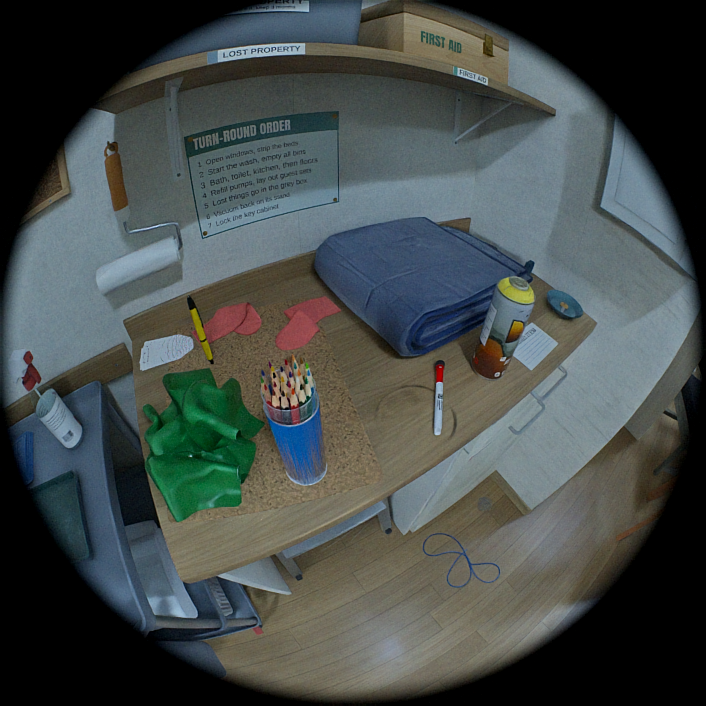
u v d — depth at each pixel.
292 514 0.349
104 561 0.290
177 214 0.485
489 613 0.783
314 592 0.898
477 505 1.139
